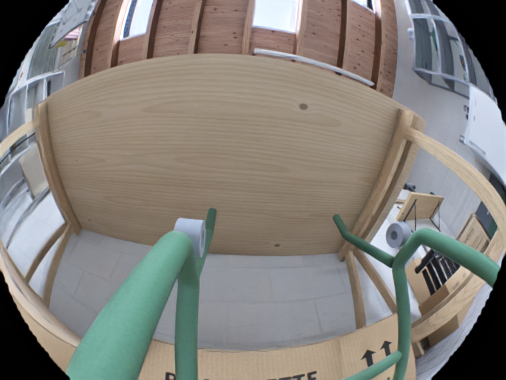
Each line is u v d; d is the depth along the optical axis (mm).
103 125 413
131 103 394
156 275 66
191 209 605
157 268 70
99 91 349
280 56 1569
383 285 508
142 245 712
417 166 1589
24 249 317
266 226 662
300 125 463
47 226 568
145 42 1326
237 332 466
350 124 459
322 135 480
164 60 342
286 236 699
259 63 370
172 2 1138
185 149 487
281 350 181
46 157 365
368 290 607
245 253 747
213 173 534
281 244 725
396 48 1407
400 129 419
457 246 79
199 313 508
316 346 182
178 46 1555
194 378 84
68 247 543
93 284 460
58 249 411
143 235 677
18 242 299
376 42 1410
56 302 275
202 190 564
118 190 548
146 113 417
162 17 1259
